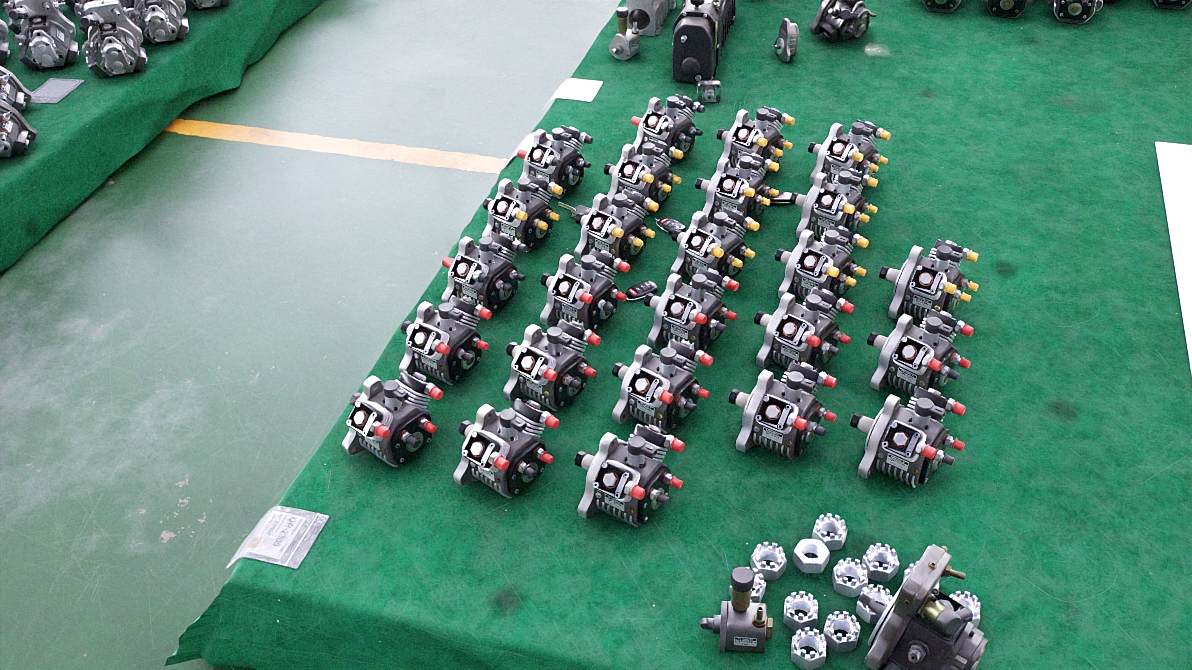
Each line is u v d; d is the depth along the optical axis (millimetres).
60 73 3141
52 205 2795
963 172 2615
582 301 2102
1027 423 1972
